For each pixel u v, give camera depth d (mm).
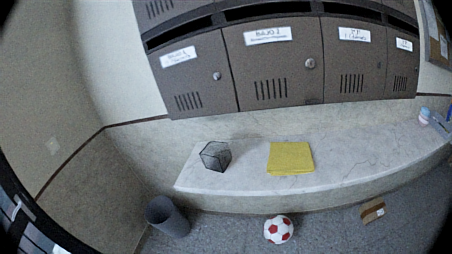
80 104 645
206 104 434
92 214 591
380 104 388
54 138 447
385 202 613
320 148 460
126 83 600
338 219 759
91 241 489
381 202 594
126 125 757
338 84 312
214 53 348
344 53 264
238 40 319
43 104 376
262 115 553
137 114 691
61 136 501
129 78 582
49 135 417
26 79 231
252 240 868
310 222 845
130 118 720
